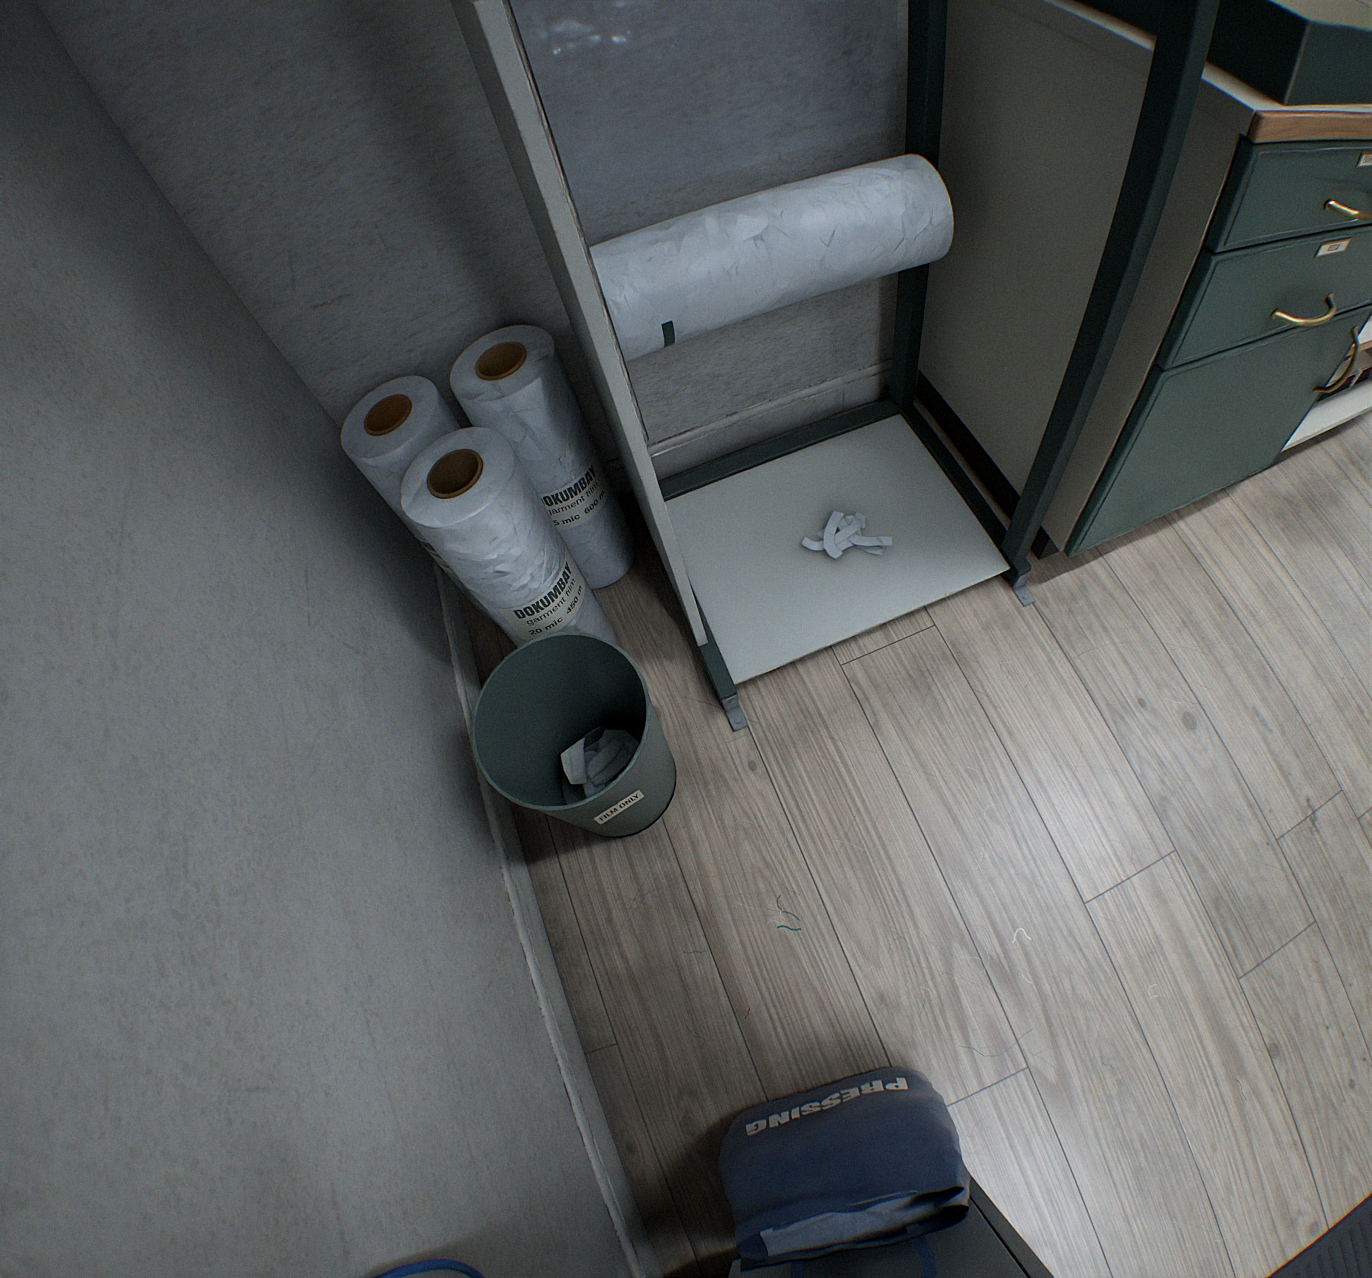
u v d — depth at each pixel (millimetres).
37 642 332
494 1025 748
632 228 912
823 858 1028
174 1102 296
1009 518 1225
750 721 1145
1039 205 752
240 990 398
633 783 878
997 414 1099
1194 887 891
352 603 855
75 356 425
